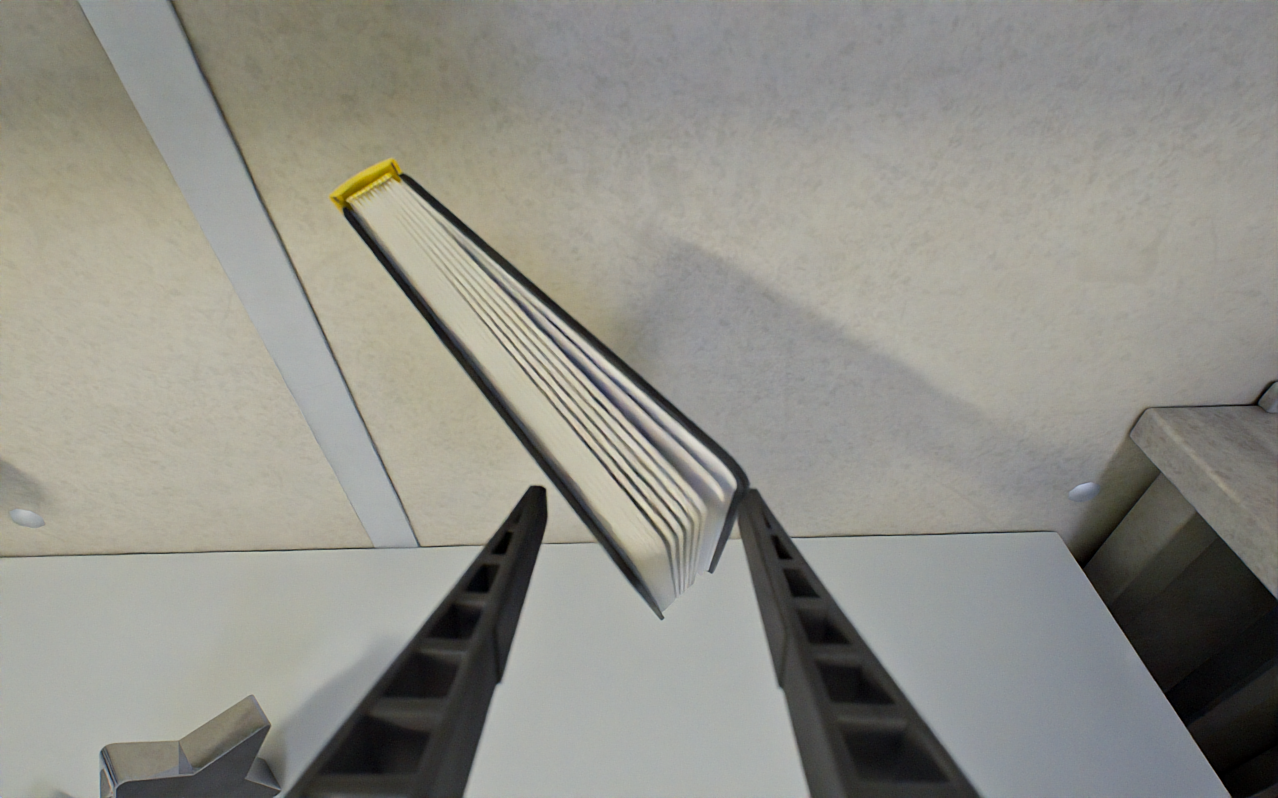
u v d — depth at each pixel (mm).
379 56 281
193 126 297
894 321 385
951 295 372
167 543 526
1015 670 438
